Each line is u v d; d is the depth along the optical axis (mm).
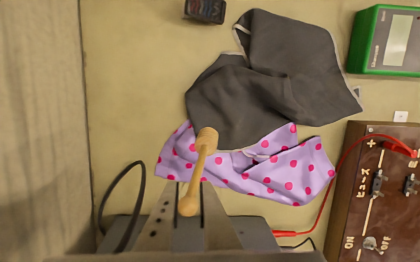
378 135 302
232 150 342
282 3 317
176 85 335
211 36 322
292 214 396
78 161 325
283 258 89
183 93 338
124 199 371
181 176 365
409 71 309
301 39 308
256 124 336
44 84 244
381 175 336
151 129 347
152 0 307
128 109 338
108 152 352
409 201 354
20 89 210
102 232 353
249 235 338
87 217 361
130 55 321
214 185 371
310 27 308
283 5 318
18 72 207
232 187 364
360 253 371
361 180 341
